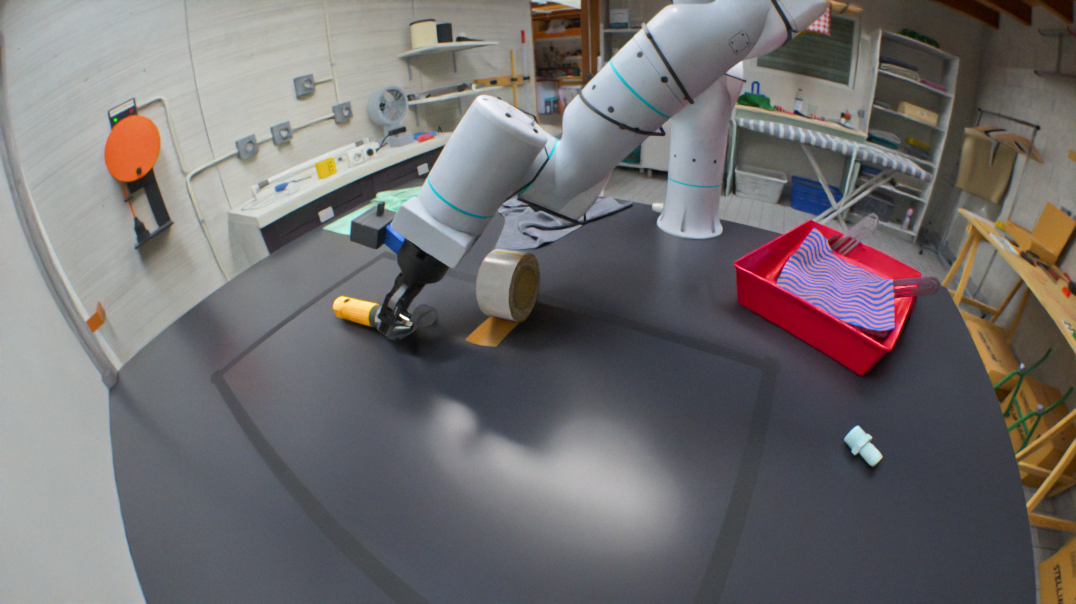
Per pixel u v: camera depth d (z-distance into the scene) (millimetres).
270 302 687
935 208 2624
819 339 507
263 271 817
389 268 762
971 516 266
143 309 807
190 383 482
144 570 204
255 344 570
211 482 338
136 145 565
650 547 320
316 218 1127
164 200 792
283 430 421
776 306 549
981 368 453
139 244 692
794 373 488
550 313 613
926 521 283
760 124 1761
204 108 805
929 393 429
